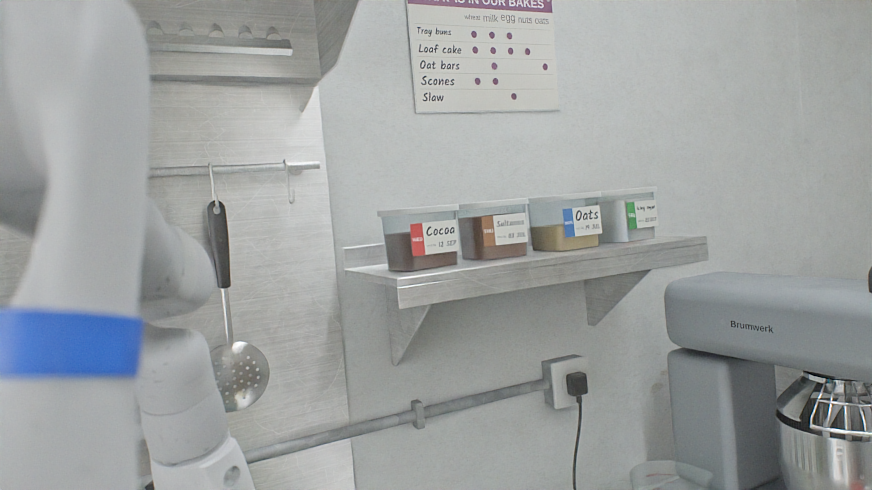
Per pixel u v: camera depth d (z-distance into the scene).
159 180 0.901
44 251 0.243
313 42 0.958
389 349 1.058
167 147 0.905
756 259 1.448
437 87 1.090
